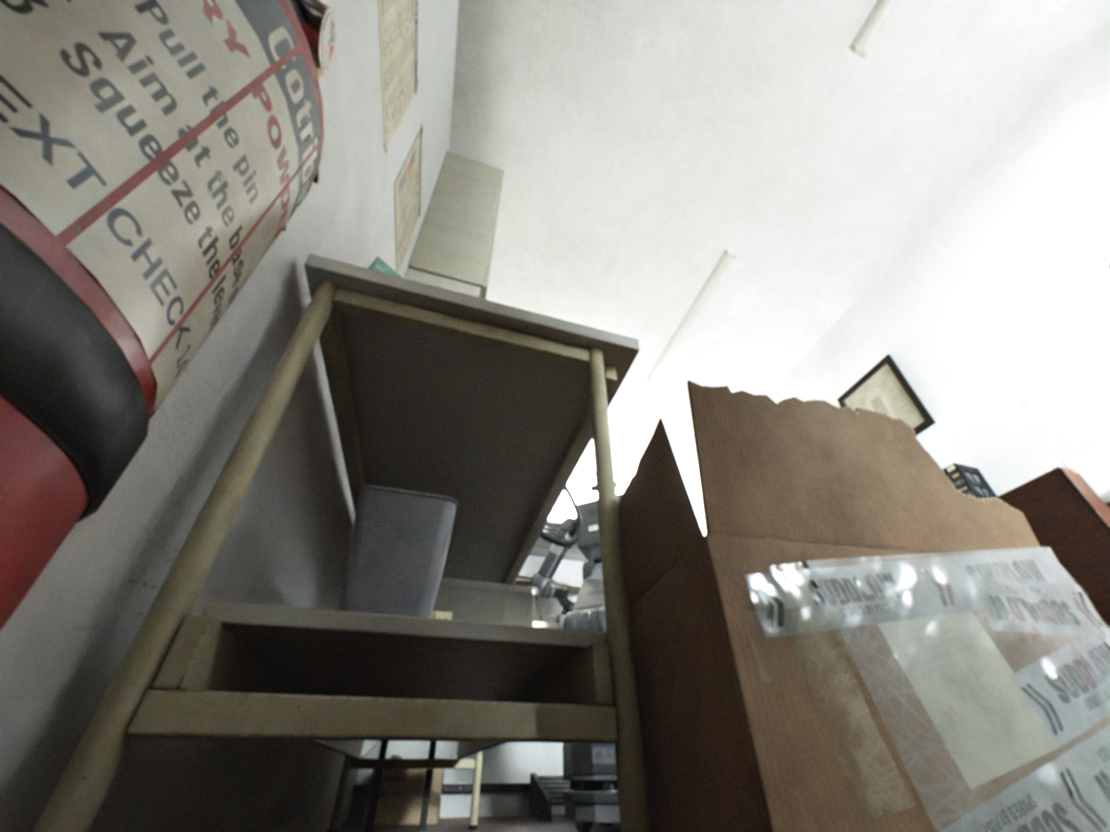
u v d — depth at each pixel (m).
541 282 2.933
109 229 0.118
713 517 0.403
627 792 0.412
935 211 2.576
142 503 0.410
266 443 0.506
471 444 0.997
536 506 1.228
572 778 1.523
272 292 0.602
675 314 3.142
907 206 2.552
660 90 2.114
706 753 0.361
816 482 0.442
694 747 0.380
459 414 0.914
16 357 0.095
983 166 2.373
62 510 0.117
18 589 0.111
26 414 0.100
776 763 0.298
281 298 0.632
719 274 2.824
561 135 2.261
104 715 0.334
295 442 0.770
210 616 0.393
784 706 0.321
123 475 0.382
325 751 1.448
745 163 2.368
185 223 0.143
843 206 2.550
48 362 0.101
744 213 2.579
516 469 1.079
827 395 3.171
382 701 0.395
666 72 2.060
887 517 0.440
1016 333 2.117
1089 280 1.890
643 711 0.500
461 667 0.593
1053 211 2.047
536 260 2.807
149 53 0.134
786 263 2.833
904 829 0.290
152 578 0.441
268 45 0.185
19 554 0.106
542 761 2.386
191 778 0.582
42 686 0.332
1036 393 2.009
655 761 0.456
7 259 0.094
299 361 0.575
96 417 0.116
